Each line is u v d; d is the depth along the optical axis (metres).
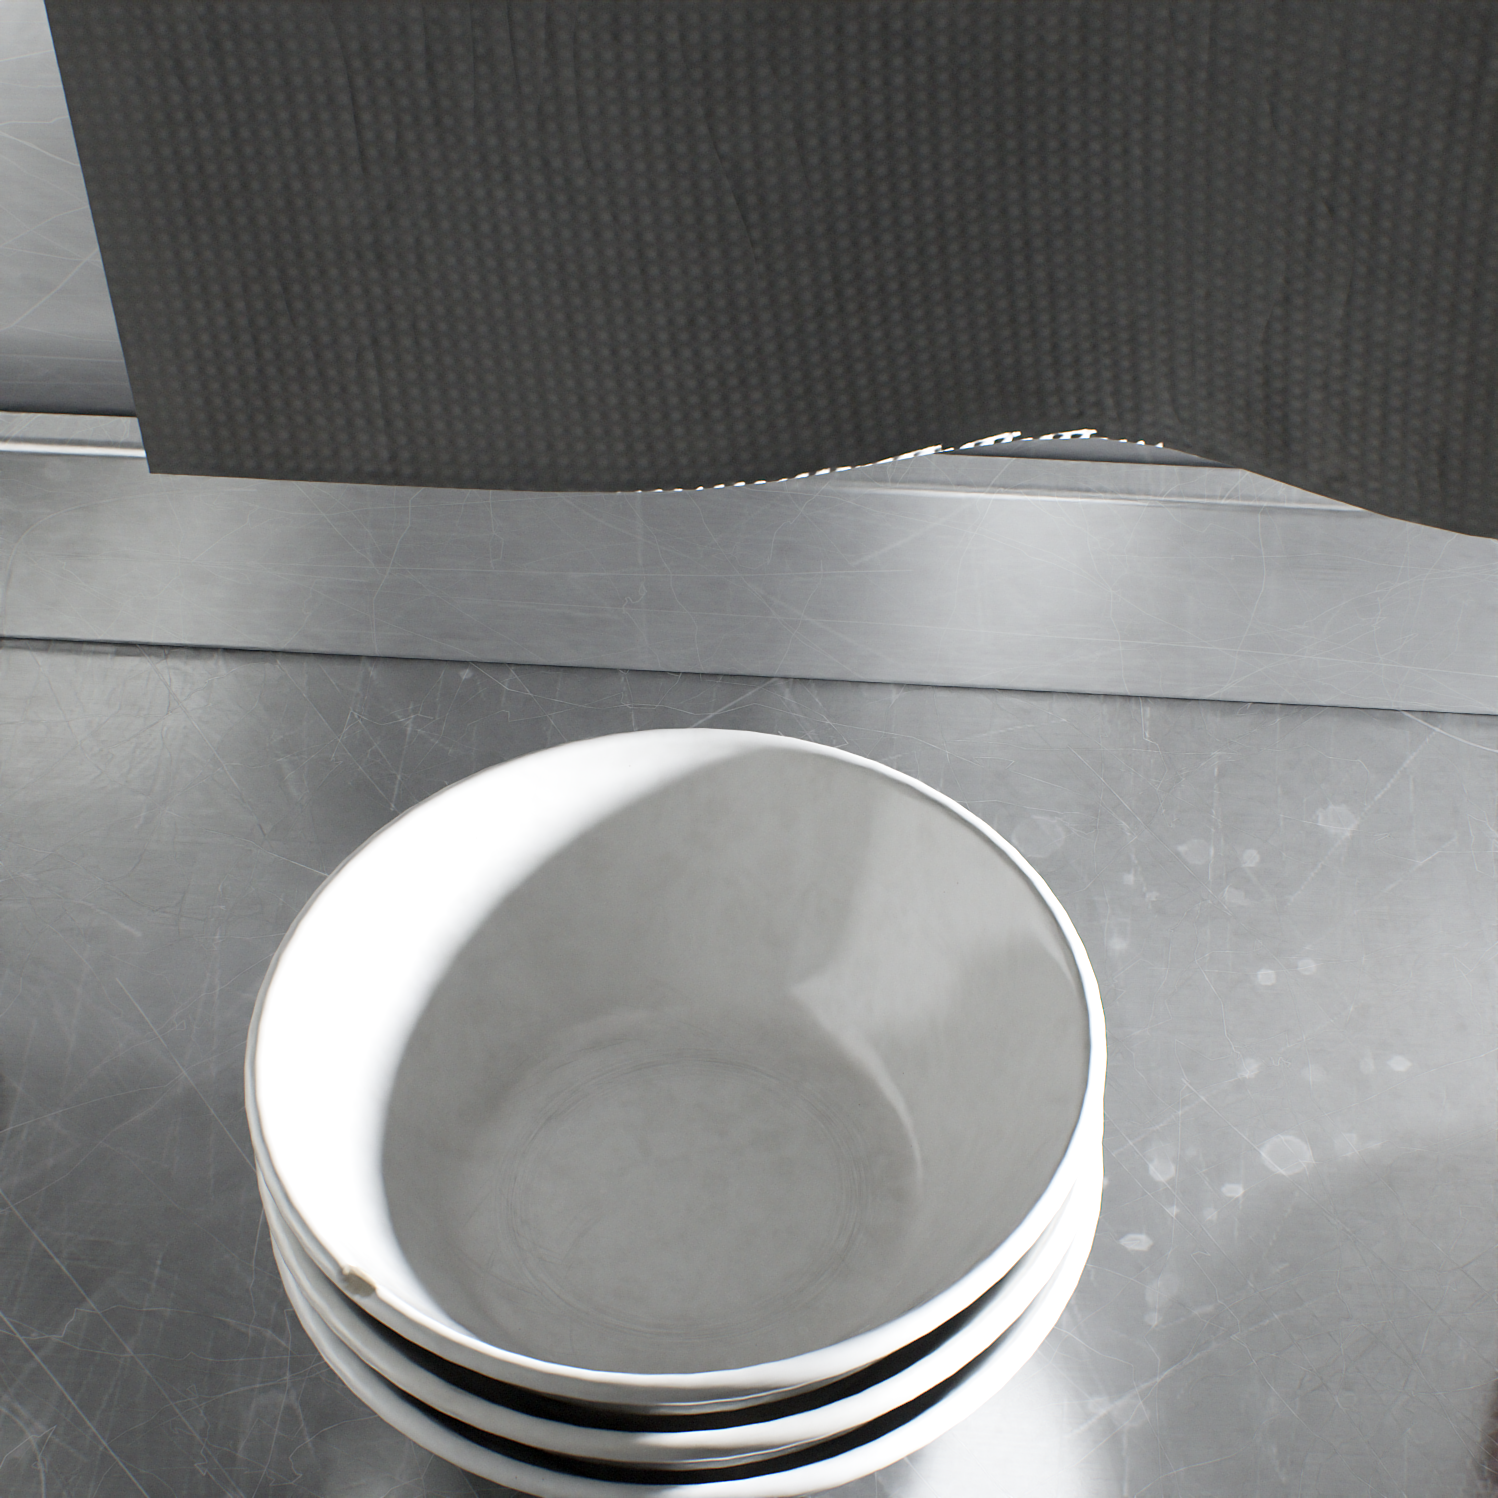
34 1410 0.841
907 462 0.927
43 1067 0.900
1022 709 0.960
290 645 0.975
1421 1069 0.888
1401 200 0.412
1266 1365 0.839
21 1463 0.833
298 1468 0.830
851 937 0.829
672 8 0.408
